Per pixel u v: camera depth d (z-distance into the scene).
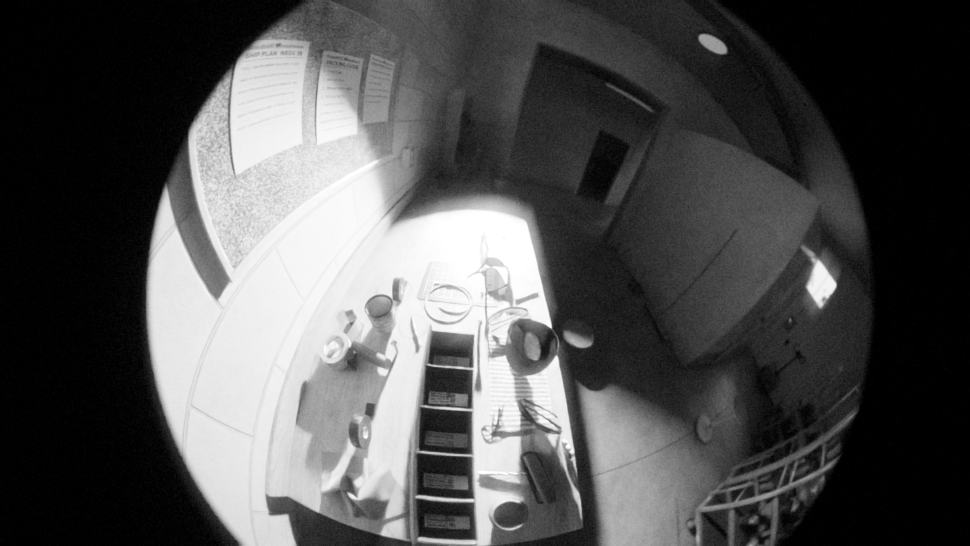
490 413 0.489
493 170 1.581
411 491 0.249
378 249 0.812
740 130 1.249
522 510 0.315
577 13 0.675
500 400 0.519
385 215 0.875
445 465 0.369
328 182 0.391
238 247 0.143
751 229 1.048
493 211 1.295
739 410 0.944
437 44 0.547
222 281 0.115
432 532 0.240
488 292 0.782
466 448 0.410
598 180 6.918
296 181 0.263
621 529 0.723
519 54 1.258
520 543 0.662
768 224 0.828
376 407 0.418
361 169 0.538
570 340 1.466
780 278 0.803
